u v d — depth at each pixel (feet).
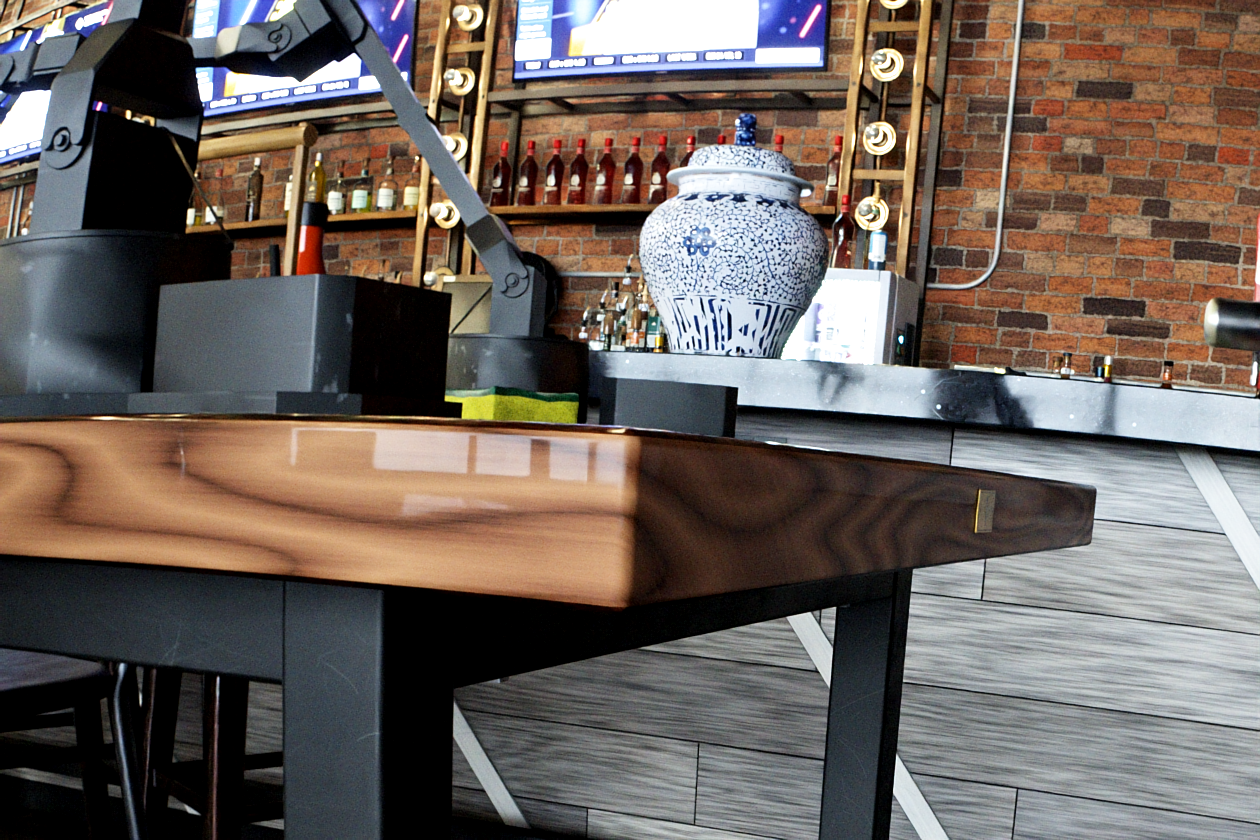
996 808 8.131
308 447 1.302
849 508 1.827
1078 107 16.261
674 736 8.534
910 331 15.792
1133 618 7.731
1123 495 7.565
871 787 3.836
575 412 2.725
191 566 1.370
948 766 8.150
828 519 1.754
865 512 1.896
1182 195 16.218
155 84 1.769
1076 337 16.923
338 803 1.673
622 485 1.231
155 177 1.843
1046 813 8.067
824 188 17.241
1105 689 7.825
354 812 1.670
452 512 1.277
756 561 1.544
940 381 6.891
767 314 7.450
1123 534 7.616
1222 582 7.543
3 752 9.275
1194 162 16.090
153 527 1.371
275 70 3.516
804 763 8.360
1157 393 6.649
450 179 3.510
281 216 19.201
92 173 1.682
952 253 17.050
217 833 6.614
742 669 8.330
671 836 8.682
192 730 9.475
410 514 1.289
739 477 1.458
